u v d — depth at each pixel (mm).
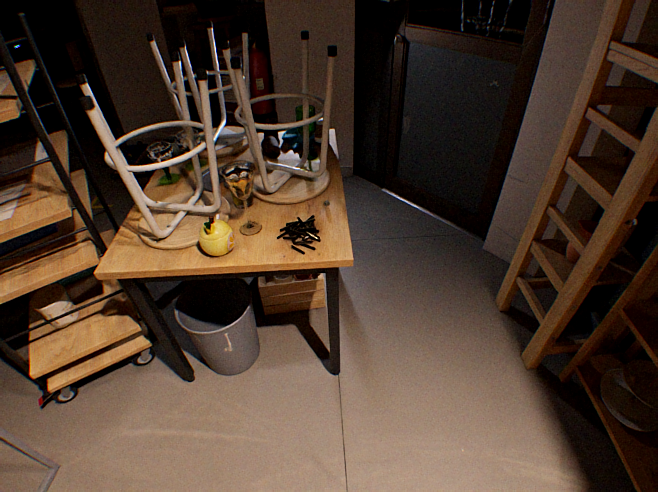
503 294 1679
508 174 1730
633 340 1406
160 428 1333
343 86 2259
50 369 1210
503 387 1434
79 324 1346
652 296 1200
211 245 962
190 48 3030
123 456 1247
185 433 1321
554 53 1315
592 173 1071
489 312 1728
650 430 1101
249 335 1415
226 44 1045
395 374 1499
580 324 1651
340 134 2482
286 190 1225
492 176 1884
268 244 1044
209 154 946
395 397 1423
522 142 1599
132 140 3172
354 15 1981
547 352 1413
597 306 1616
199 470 1220
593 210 1601
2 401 1387
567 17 1215
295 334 1663
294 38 2048
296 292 1677
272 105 2365
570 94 1346
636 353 1329
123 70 2765
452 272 1939
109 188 2702
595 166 1105
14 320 1728
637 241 1380
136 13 2492
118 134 3501
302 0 1912
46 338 1294
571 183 1515
